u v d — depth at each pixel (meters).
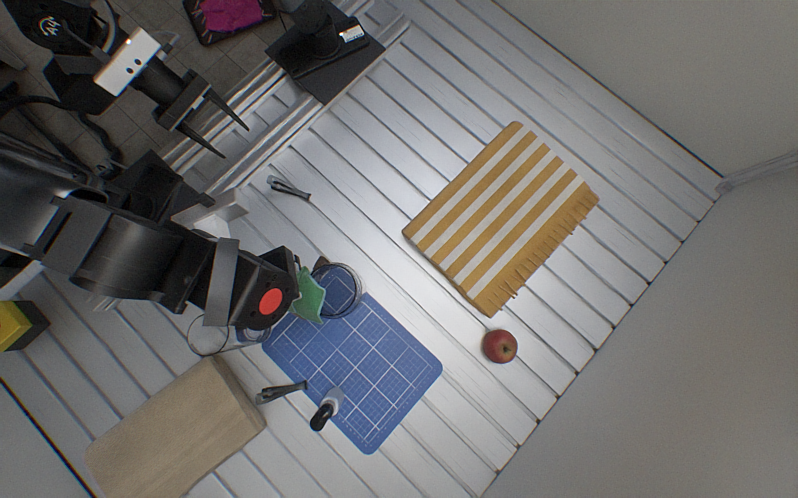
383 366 0.608
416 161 0.684
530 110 0.706
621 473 0.398
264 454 0.584
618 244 0.654
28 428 0.580
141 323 0.624
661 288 0.602
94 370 0.609
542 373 0.609
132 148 1.634
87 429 0.599
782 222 0.489
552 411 0.589
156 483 0.528
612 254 0.662
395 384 0.603
